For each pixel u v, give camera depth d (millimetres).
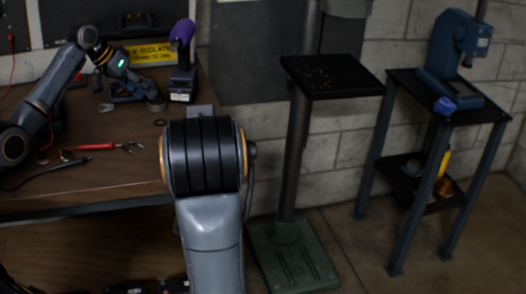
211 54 1599
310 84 1262
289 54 1693
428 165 1588
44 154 985
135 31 1213
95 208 983
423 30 1809
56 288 1477
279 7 1565
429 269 1939
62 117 1096
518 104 2295
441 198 1815
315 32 1442
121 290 1401
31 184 912
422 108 2074
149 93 1134
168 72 1378
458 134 2269
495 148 1627
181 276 1591
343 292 1822
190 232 370
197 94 1274
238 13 1535
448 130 1474
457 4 1776
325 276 1832
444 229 2159
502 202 2356
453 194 1833
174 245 1710
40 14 1179
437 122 1973
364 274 1906
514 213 2282
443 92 1585
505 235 2135
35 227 1704
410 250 2034
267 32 1612
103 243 1681
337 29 1686
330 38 1702
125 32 1205
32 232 1680
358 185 2250
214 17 1518
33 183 916
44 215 950
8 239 1631
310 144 1996
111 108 1176
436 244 2071
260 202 2114
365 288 1843
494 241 2097
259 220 2143
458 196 1832
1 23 1149
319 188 2176
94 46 1004
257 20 1572
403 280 1884
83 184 929
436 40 1634
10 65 1237
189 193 377
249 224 2117
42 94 929
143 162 1007
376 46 1791
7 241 1621
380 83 1309
